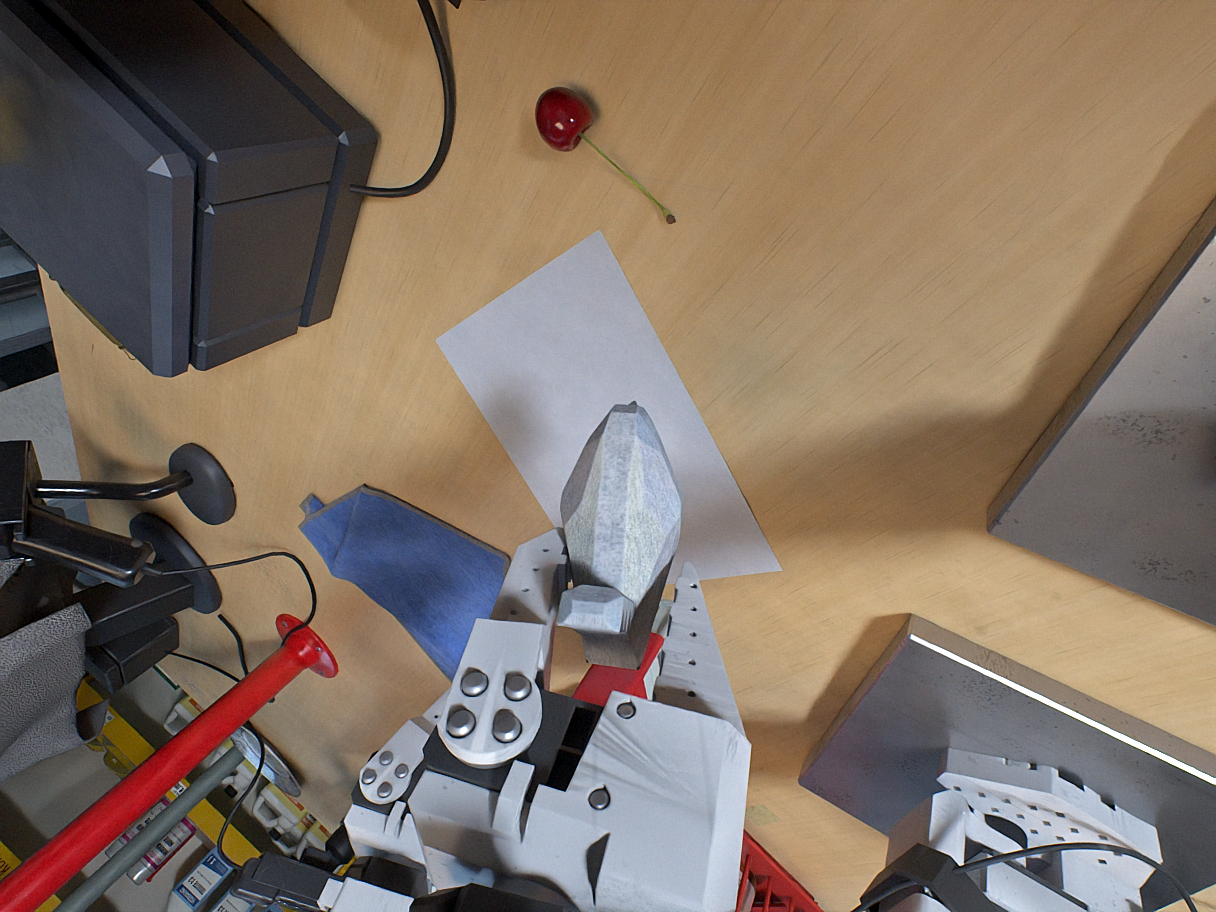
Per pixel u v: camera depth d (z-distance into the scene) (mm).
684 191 265
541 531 434
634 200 278
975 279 228
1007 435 250
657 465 191
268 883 798
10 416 1490
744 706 420
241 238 302
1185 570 226
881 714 337
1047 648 288
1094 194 200
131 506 874
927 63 204
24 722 722
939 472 272
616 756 126
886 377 262
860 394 272
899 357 256
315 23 315
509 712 130
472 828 118
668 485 193
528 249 320
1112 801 292
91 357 676
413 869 254
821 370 275
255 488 636
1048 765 299
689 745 128
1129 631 265
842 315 258
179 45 282
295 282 362
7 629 667
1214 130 180
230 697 712
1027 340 230
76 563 567
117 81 260
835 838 444
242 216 292
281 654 762
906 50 205
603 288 309
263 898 793
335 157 316
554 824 115
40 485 586
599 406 349
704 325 292
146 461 754
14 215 322
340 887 236
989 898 278
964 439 259
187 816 2078
